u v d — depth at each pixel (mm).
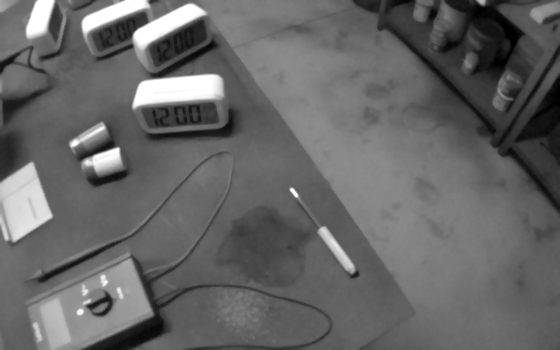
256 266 489
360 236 509
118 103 630
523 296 1295
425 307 1293
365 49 1948
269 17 2084
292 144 583
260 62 1895
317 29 2028
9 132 605
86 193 542
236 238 508
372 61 1902
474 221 1457
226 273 484
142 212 527
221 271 485
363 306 462
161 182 551
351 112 1730
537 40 1186
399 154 1617
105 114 618
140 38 607
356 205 1498
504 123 1513
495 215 1469
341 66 1880
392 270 1365
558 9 1214
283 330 448
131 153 577
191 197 539
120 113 618
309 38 1988
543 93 1261
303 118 1712
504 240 1413
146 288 449
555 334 1211
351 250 499
